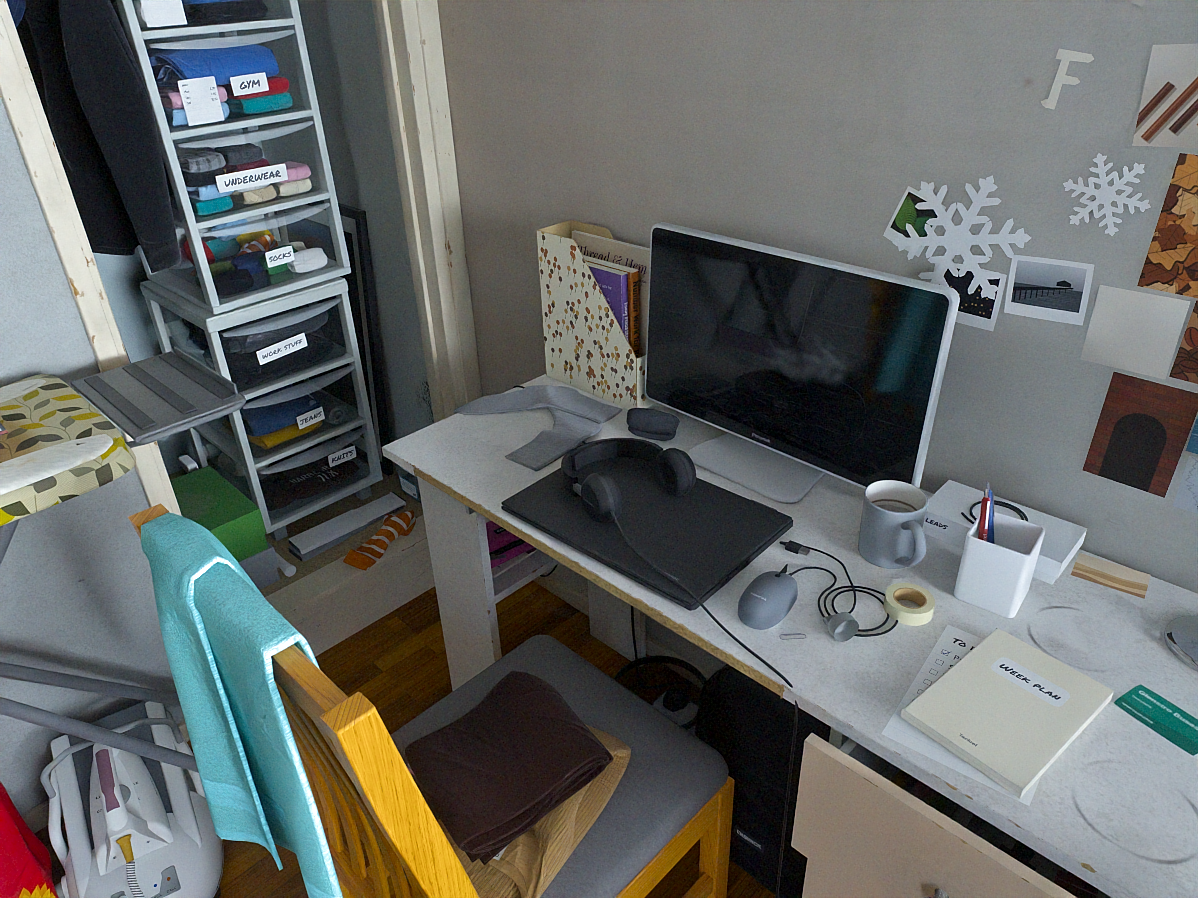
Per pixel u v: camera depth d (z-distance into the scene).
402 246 2.057
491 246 1.872
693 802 1.176
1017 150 1.045
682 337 1.411
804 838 0.992
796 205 1.292
